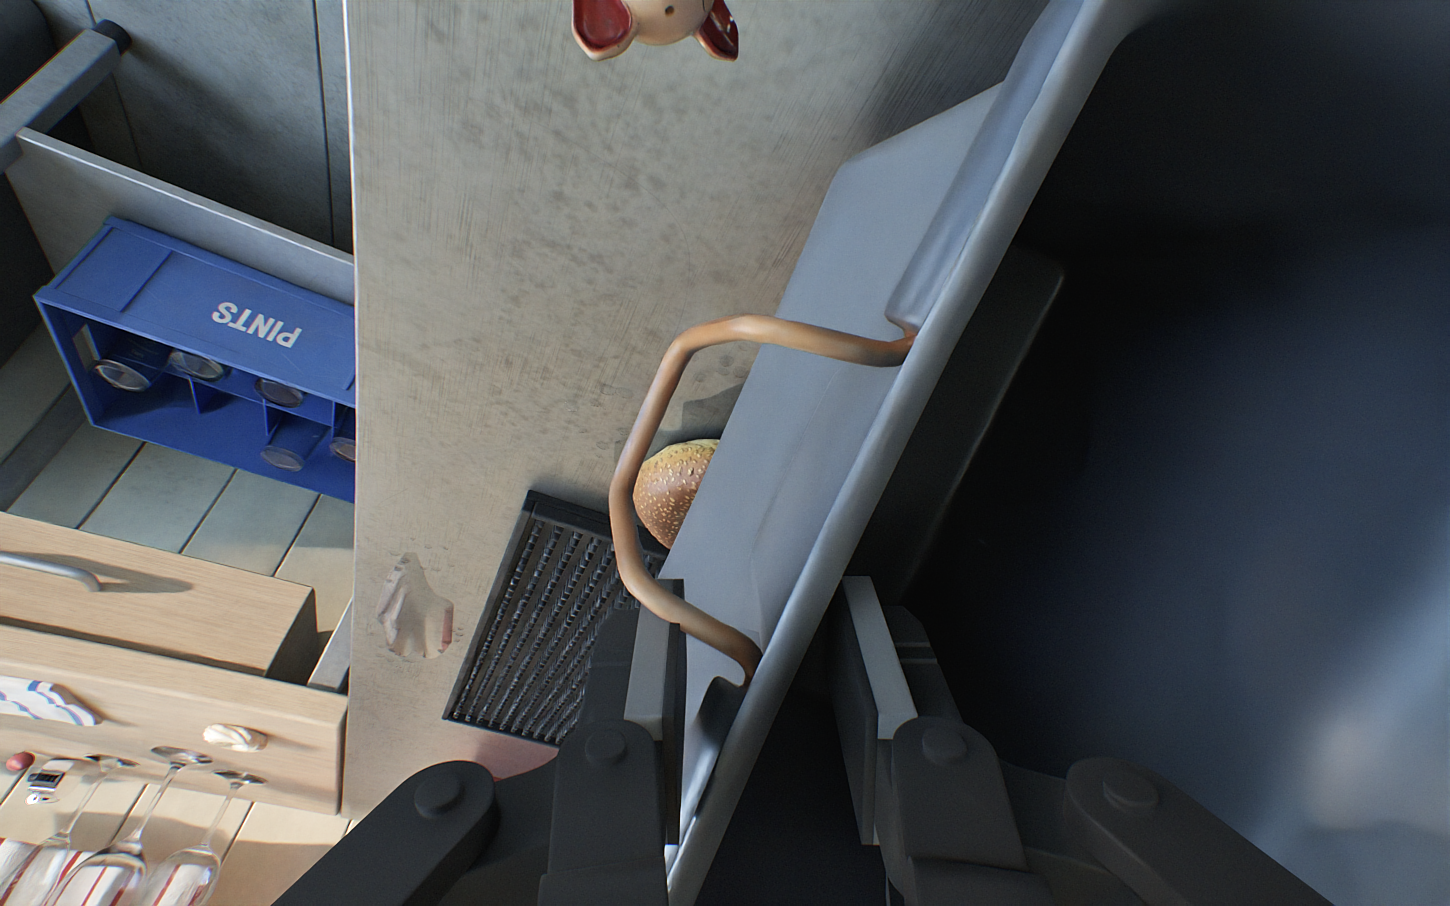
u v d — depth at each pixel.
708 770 0.137
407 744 0.980
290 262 1.314
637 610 0.141
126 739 1.144
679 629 0.130
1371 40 0.135
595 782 0.100
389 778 1.144
